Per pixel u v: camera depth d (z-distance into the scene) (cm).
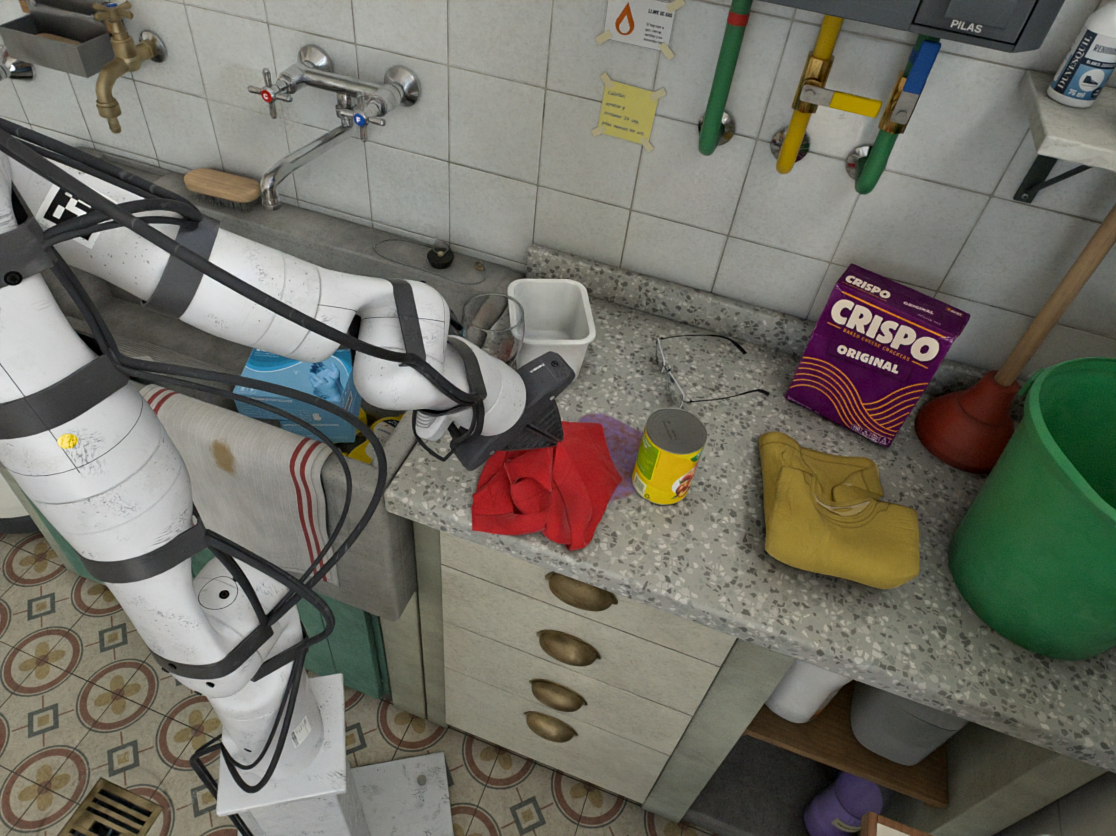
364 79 114.7
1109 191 89.9
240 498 105.4
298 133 125.8
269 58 118.0
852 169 97.9
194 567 141.5
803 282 112.0
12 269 38.5
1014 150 90.6
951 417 103.9
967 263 101.6
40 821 140.7
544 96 106.7
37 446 44.2
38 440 44.0
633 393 109.5
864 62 89.9
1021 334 105.6
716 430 105.7
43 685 158.3
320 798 89.4
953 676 82.3
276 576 57.3
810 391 107.4
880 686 84.1
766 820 145.6
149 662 163.8
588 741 134.2
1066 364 82.2
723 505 96.4
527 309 113.4
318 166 129.0
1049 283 99.6
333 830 98.9
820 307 113.8
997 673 83.0
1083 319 101.2
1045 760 94.1
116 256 45.8
